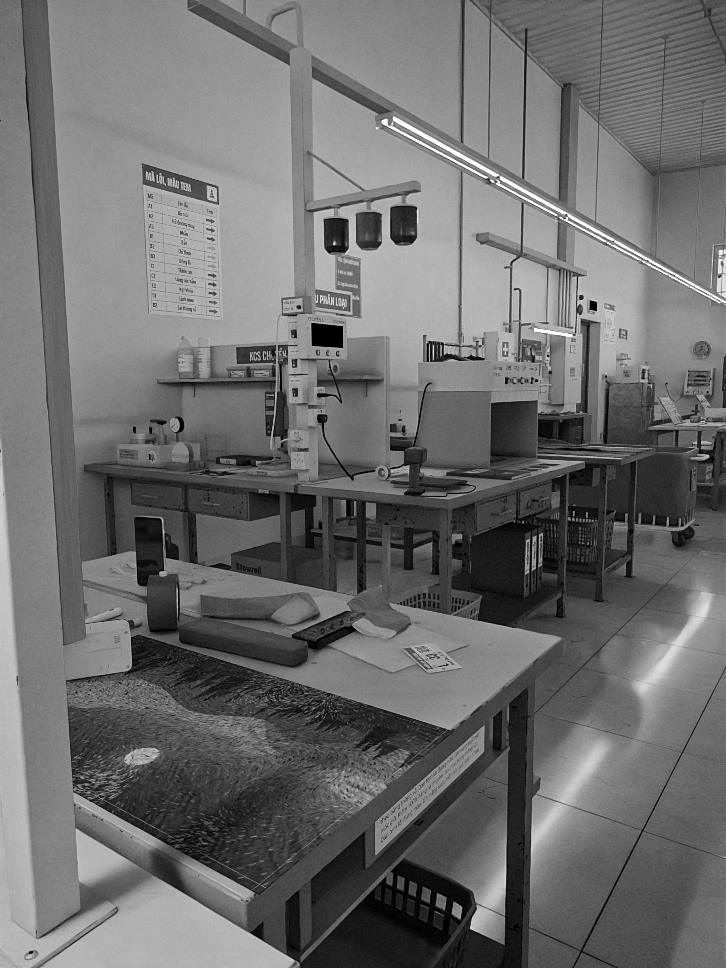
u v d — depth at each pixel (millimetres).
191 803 748
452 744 909
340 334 2873
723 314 11898
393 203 5838
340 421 3493
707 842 1849
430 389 3374
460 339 6891
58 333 541
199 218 4191
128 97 3749
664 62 7480
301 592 1497
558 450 4184
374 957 1281
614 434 10825
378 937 1327
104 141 3653
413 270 6160
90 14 3541
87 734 900
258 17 4469
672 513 5105
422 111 6102
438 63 6261
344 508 5575
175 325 4105
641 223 11863
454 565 4727
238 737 889
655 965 1458
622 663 3041
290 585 1573
